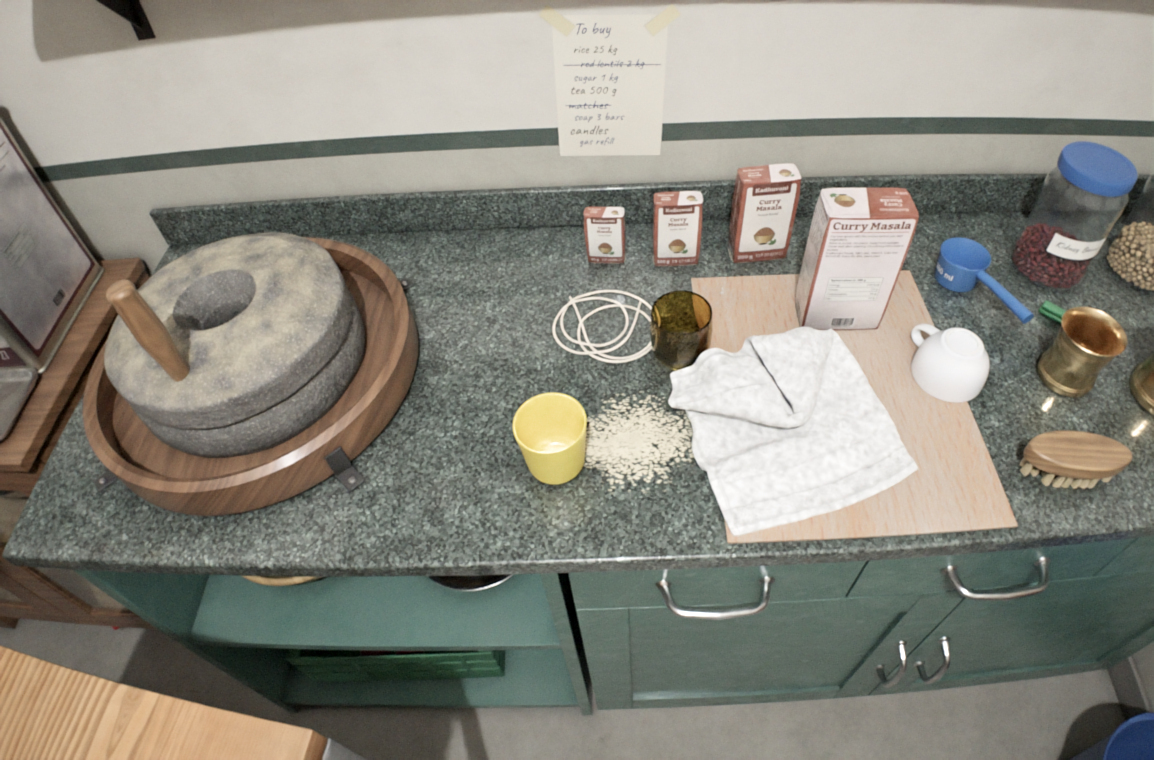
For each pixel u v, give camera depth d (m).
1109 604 1.008
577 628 1.090
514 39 0.878
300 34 0.860
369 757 1.330
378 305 0.954
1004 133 0.991
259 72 0.896
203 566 0.725
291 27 0.852
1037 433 0.803
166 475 0.775
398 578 1.111
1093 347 0.836
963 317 0.935
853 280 0.849
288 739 0.495
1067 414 0.820
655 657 1.085
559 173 1.035
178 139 0.967
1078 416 0.817
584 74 0.916
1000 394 0.845
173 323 0.768
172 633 1.009
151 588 0.963
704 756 1.322
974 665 1.216
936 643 1.067
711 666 1.132
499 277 1.018
